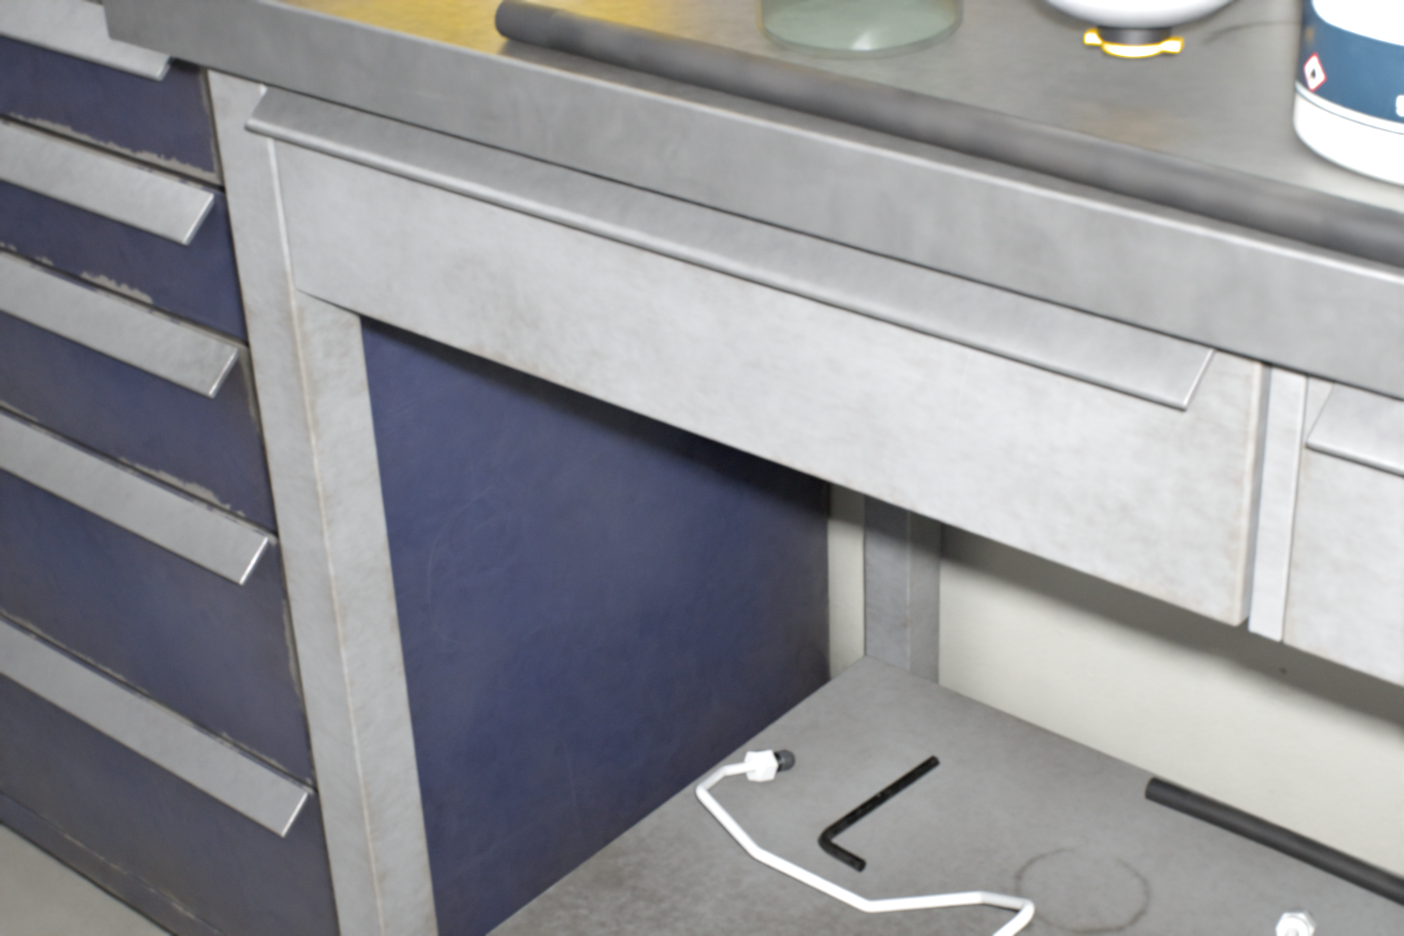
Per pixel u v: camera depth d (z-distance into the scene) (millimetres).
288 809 1394
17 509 1503
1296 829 1528
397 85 894
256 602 1342
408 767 1215
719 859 1429
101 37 1189
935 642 1629
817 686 1755
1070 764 1502
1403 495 697
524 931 1375
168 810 1531
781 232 816
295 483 1116
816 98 763
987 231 726
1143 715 1579
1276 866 1399
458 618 1400
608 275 901
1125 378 723
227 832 1486
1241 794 1548
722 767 1467
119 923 1801
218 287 1235
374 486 1133
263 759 1422
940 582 1660
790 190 776
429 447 1335
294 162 1011
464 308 971
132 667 1483
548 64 837
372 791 1198
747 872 1416
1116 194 699
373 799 1201
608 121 822
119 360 1337
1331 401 686
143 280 1283
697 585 1590
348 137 948
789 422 865
